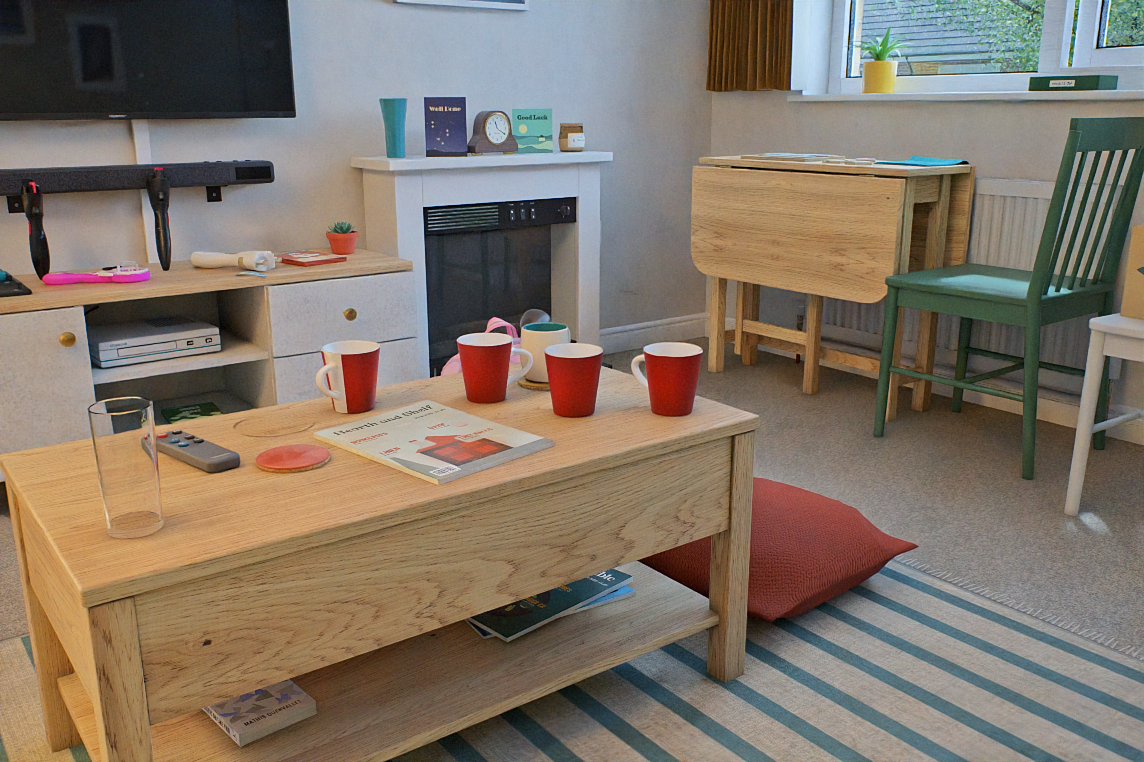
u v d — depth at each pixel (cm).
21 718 156.4
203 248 288.7
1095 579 201.5
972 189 297.2
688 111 386.1
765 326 340.8
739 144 384.4
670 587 172.9
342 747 130.1
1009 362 299.9
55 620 126.2
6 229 258.3
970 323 302.6
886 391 284.1
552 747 148.9
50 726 146.9
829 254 299.6
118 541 111.5
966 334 303.5
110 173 261.2
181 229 284.0
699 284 408.8
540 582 137.6
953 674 167.6
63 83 252.4
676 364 151.8
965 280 271.6
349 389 155.7
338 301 266.3
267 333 259.1
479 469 132.5
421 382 175.1
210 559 107.8
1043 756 146.5
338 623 120.0
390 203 298.8
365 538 119.8
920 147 322.9
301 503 122.0
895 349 296.1
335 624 119.8
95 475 131.5
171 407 277.4
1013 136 297.8
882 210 282.4
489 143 317.0
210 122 282.6
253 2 275.5
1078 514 233.4
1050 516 232.3
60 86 252.1
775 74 351.9
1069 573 204.1
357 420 154.1
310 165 302.3
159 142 275.7
